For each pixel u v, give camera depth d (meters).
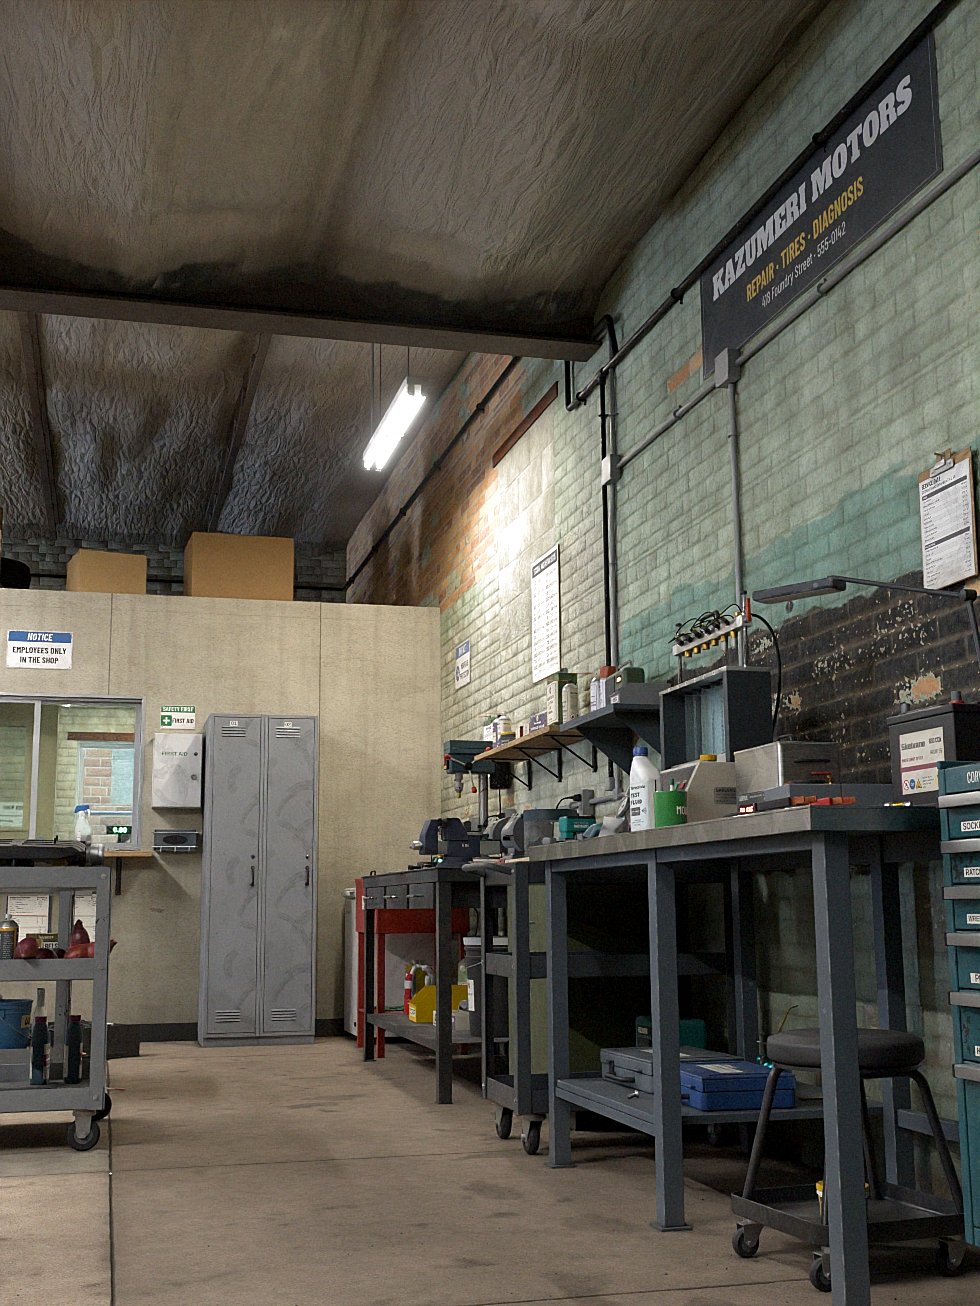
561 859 4.148
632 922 4.930
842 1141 2.540
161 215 5.296
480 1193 3.736
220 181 5.049
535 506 7.009
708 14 4.075
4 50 4.300
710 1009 4.791
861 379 3.954
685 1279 2.858
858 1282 2.505
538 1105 4.260
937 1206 3.011
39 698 8.305
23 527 11.955
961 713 2.758
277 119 4.676
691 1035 4.496
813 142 4.189
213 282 5.775
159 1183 3.910
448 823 5.680
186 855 8.340
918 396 3.670
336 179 5.198
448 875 5.589
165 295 5.745
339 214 5.448
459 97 4.468
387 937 7.934
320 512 11.627
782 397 4.424
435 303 5.971
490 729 7.602
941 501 3.509
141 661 8.455
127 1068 6.767
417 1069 6.621
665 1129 3.330
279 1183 3.896
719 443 4.877
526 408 7.222
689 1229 3.293
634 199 5.278
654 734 5.157
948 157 3.574
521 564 7.213
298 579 12.579
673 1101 3.345
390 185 5.114
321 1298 2.742
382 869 8.611
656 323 5.496
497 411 7.777
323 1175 4.007
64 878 4.510
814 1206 3.098
